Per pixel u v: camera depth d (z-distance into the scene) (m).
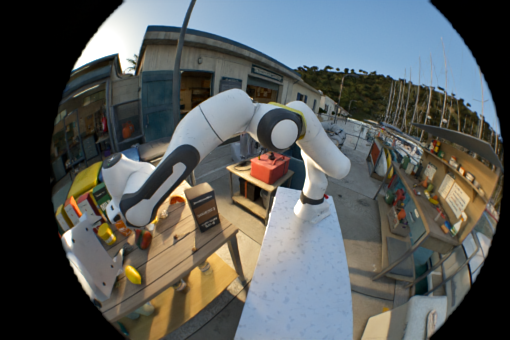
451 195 0.585
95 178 0.390
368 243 1.338
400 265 0.821
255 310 0.271
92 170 0.409
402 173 1.374
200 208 0.426
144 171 0.233
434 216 0.598
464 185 0.397
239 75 3.151
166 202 0.556
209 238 0.456
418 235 0.593
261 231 1.444
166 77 1.616
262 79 4.174
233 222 1.492
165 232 0.412
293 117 0.276
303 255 0.485
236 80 3.142
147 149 0.901
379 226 1.596
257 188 1.628
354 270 1.030
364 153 5.187
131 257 0.242
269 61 3.434
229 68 2.782
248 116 0.284
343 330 0.187
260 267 0.421
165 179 0.200
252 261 1.101
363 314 0.565
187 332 0.325
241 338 0.170
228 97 0.245
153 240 0.357
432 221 0.551
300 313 0.270
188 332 0.330
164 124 2.030
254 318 0.244
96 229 0.189
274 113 0.263
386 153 2.926
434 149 1.032
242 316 0.244
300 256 0.480
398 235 1.230
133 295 0.123
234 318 0.582
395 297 0.602
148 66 1.214
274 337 0.187
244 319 0.236
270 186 1.276
